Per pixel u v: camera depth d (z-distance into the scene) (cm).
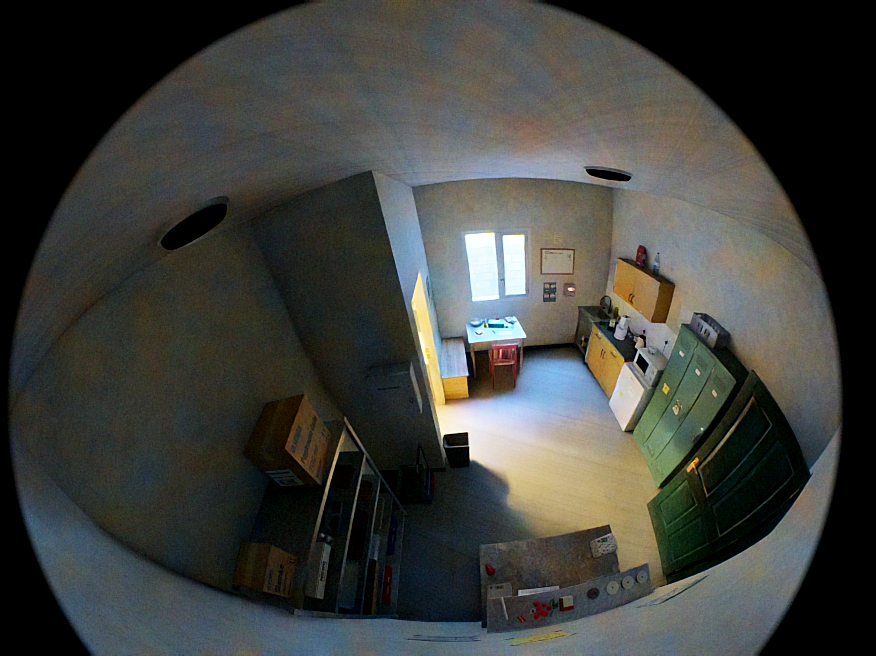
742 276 77.0
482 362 457.9
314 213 119.0
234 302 115.2
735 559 30.2
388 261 143.8
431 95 26.5
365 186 109.2
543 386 385.9
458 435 295.0
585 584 96.7
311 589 106.6
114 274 30.6
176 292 74.2
